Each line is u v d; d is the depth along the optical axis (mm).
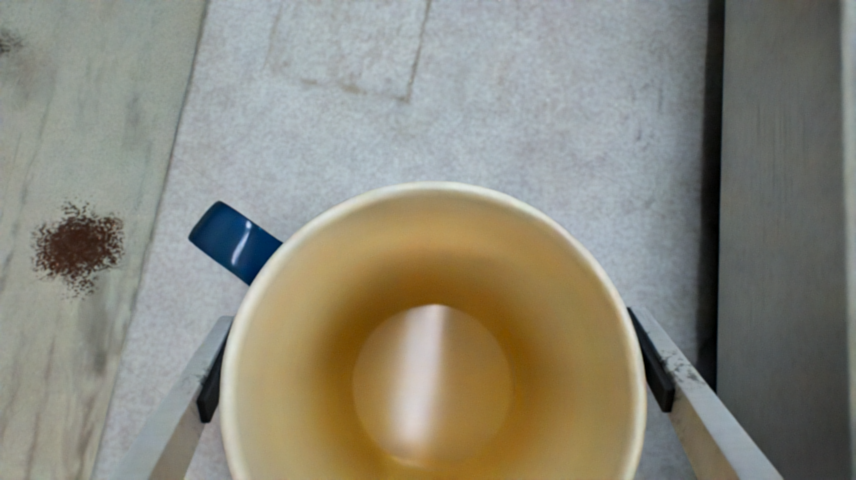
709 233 219
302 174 227
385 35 239
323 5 243
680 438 129
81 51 1189
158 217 224
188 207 224
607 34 238
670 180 224
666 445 203
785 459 151
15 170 1134
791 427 150
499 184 225
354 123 231
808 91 161
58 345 1058
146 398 209
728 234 196
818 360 143
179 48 1188
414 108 232
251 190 225
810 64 162
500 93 233
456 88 234
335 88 234
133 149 1141
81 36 1197
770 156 176
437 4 242
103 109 1160
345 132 230
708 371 208
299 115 232
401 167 227
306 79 236
